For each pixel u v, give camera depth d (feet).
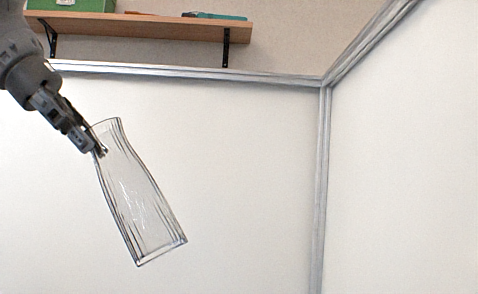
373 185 3.878
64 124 2.712
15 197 5.510
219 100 5.662
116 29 7.468
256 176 5.618
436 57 2.824
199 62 7.833
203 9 7.893
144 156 5.591
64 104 2.808
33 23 7.331
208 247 5.546
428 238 2.779
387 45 3.731
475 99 2.340
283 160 5.640
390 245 3.394
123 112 5.616
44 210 5.512
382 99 3.787
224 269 5.536
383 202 3.611
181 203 5.570
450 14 2.656
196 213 5.568
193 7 7.891
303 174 5.637
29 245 5.479
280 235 5.582
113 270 5.494
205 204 5.578
